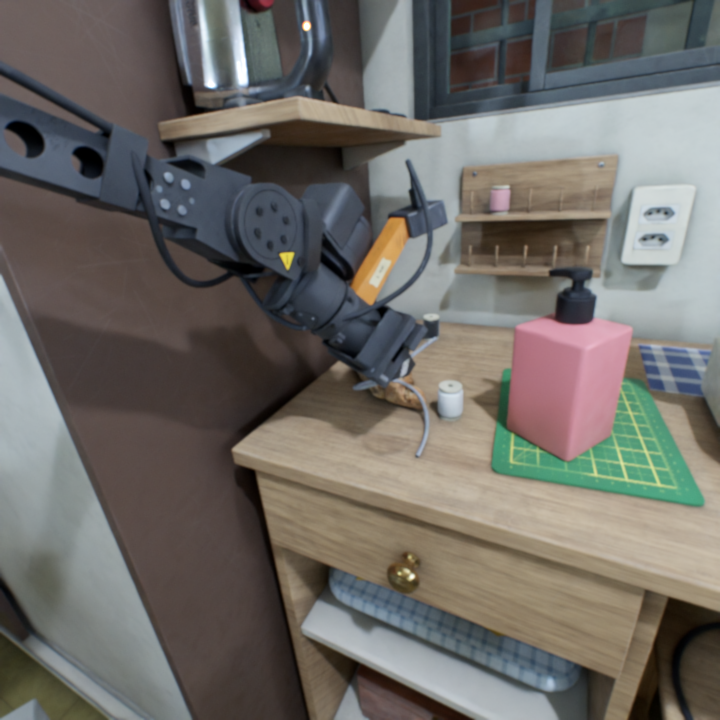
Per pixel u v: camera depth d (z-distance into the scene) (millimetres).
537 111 629
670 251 596
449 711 688
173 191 257
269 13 395
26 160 200
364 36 695
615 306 686
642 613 350
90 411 367
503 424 481
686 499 358
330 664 757
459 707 534
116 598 604
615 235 647
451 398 486
